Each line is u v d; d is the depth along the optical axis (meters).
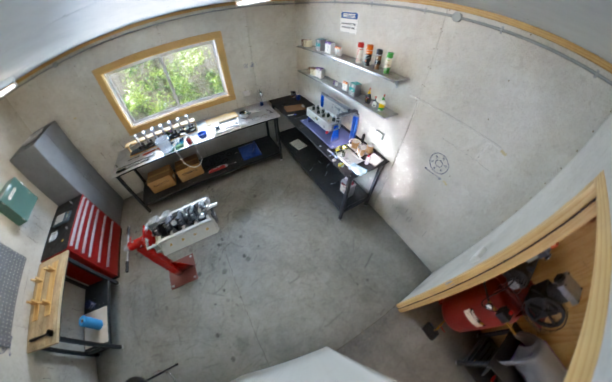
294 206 2.890
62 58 1.323
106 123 2.128
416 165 1.851
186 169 2.854
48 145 1.473
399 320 1.840
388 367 1.546
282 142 3.649
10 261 0.889
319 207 2.872
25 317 0.839
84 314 1.539
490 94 1.007
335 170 3.076
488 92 1.013
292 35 2.702
